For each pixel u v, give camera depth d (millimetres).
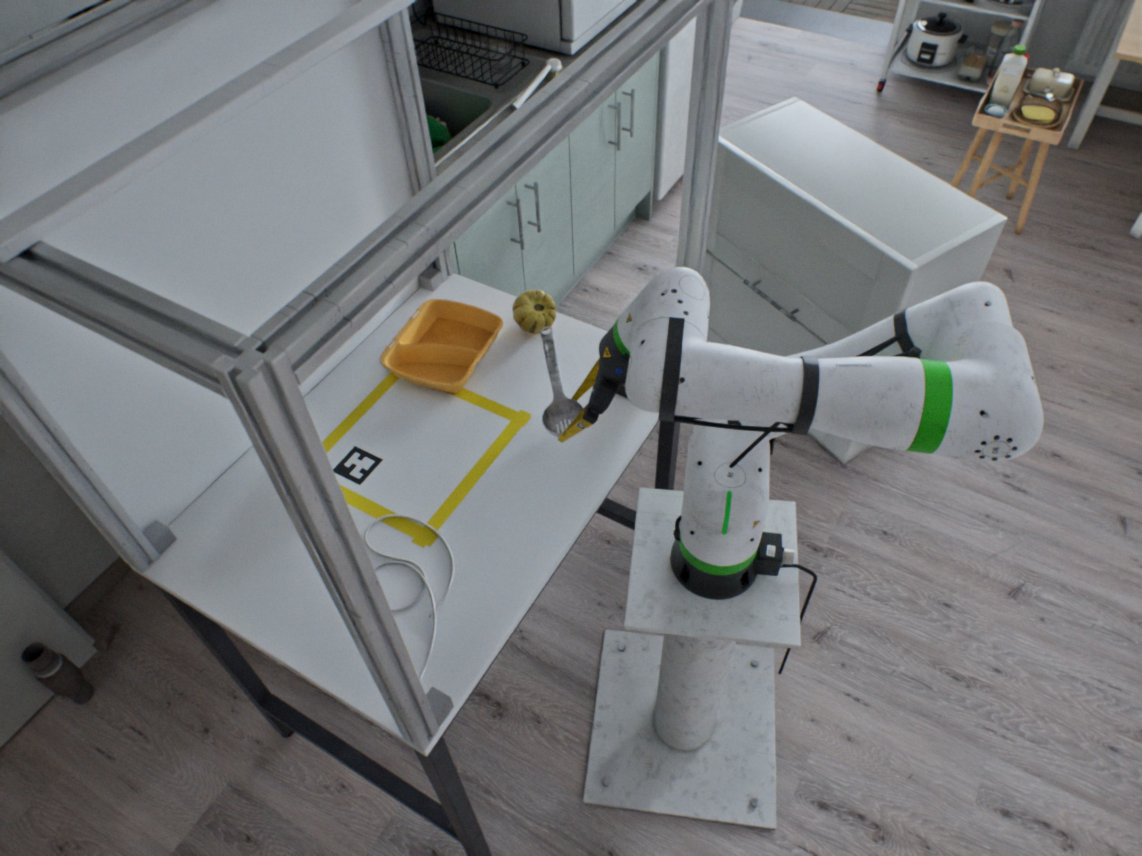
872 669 2153
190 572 1448
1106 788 1949
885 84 4045
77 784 2031
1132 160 3570
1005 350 1095
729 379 1091
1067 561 2336
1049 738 2026
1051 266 3144
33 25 1224
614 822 1936
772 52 4288
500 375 1729
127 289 704
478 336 1803
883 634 2214
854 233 2093
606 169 2866
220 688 2177
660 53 2922
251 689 1860
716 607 1429
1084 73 3766
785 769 2000
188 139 843
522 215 2481
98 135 1128
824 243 2198
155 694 2172
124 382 1315
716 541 1320
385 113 1600
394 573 1434
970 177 3528
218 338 663
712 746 2028
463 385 1705
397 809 1970
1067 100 3014
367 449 1613
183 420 1451
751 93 4031
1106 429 2634
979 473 2540
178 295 1342
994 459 1083
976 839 1888
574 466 1570
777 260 2401
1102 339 2889
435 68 2371
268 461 722
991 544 2379
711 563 1372
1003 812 1922
